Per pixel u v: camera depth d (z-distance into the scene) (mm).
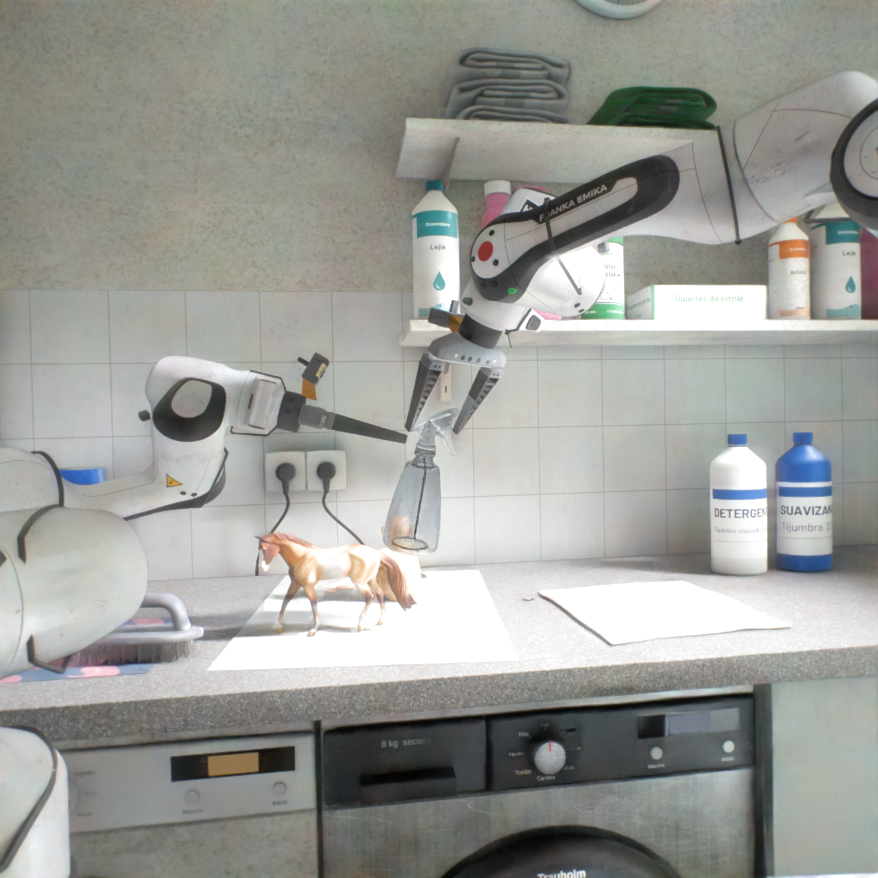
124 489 927
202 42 1410
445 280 1255
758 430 1598
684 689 862
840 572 1315
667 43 1555
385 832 880
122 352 1395
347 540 1464
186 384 924
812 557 1316
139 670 859
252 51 1424
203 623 1062
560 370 1528
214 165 1416
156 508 950
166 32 1400
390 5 1464
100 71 1382
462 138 1260
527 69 1292
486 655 888
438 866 891
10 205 1361
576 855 876
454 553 1498
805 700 930
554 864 867
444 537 1495
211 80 1413
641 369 1555
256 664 873
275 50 1431
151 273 1401
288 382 1443
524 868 864
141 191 1396
